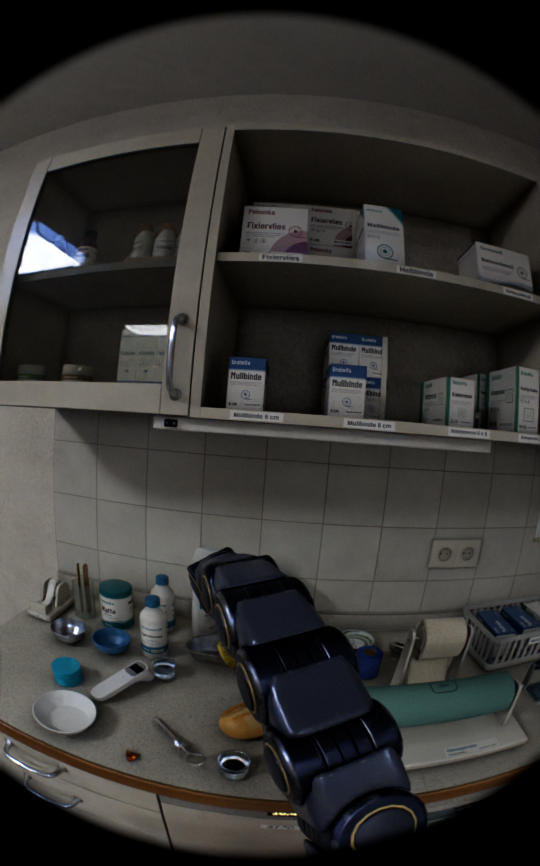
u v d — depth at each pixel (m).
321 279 0.675
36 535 0.993
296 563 0.927
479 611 0.883
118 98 0.854
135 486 0.952
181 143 0.602
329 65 0.718
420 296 0.689
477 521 0.887
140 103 0.903
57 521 0.976
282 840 0.372
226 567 0.282
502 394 0.644
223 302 0.715
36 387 0.639
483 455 0.881
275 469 0.923
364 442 0.618
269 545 0.930
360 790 0.117
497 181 0.602
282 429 0.627
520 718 0.452
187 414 0.618
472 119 0.809
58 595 0.829
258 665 0.177
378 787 0.118
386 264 0.595
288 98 0.887
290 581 0.251
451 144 0.853
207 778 0.390
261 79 0.813
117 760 0.392
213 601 0.269
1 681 0.489
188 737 0.484
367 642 0.830
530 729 0.409
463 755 0.384
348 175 0.734
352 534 0.914
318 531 0.920
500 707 0.414
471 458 0.884
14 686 0.491
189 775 0.391
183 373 0.616
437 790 0.332
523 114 0.673
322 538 0.920
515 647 0.636
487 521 0.885
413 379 0.888
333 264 0.603
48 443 0.978
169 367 0.573
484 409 0.743
